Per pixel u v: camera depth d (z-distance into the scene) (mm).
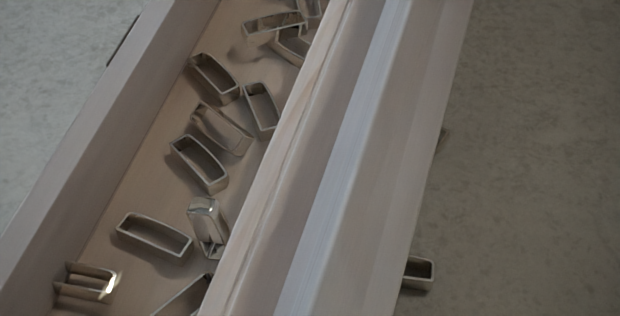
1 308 240
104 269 273
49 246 261
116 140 293
